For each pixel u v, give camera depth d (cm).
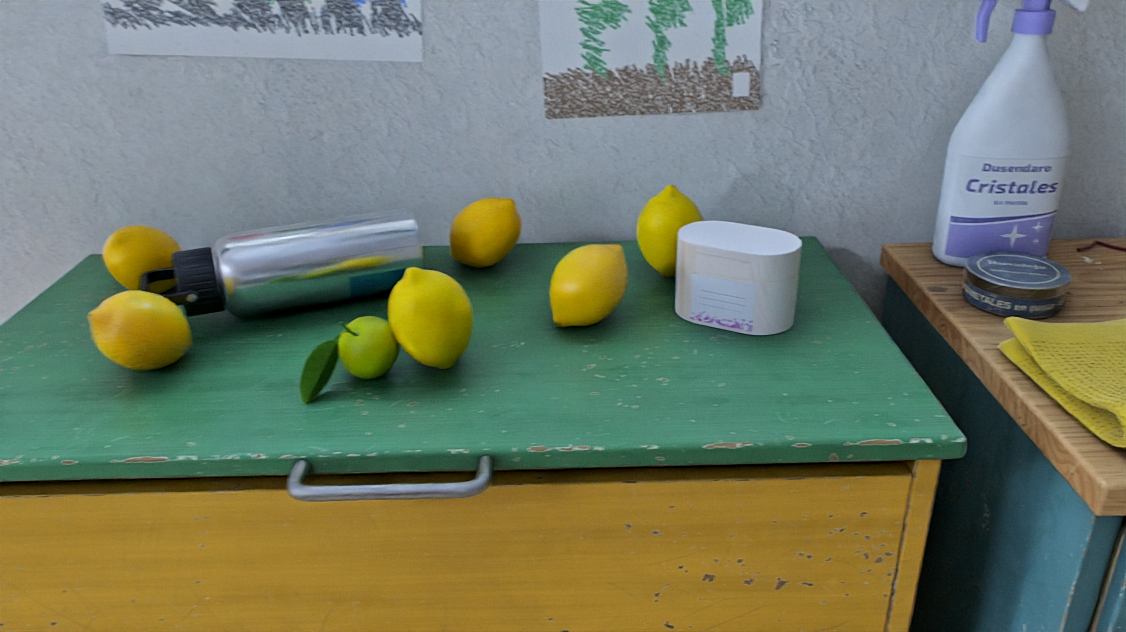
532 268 85.9
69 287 84.3
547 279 83.4
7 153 90.6
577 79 87.7
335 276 75.8
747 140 90.6
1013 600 68.8
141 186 92.2
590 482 61.3
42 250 95.2
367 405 63.7
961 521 77.6
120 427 61.9
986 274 76.9
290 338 73.6
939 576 82.5
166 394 65.8
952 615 79.8
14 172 91.5
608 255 72.2
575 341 71.9
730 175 92.1
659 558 64.1
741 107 88.7
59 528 62.6
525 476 62.1
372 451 58.6
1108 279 82.8
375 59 86.7
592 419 61.4
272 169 91.5
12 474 58.9
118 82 87.6
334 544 63.3
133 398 65.4
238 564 64.1
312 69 87.2
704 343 71.1
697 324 74.2
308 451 58.7
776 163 91.6
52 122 89.3
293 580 64.7
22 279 96.6
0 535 62.8
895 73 87.8
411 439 59.7
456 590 65.2
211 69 87.2
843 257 96.1
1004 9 85.3
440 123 89.6
